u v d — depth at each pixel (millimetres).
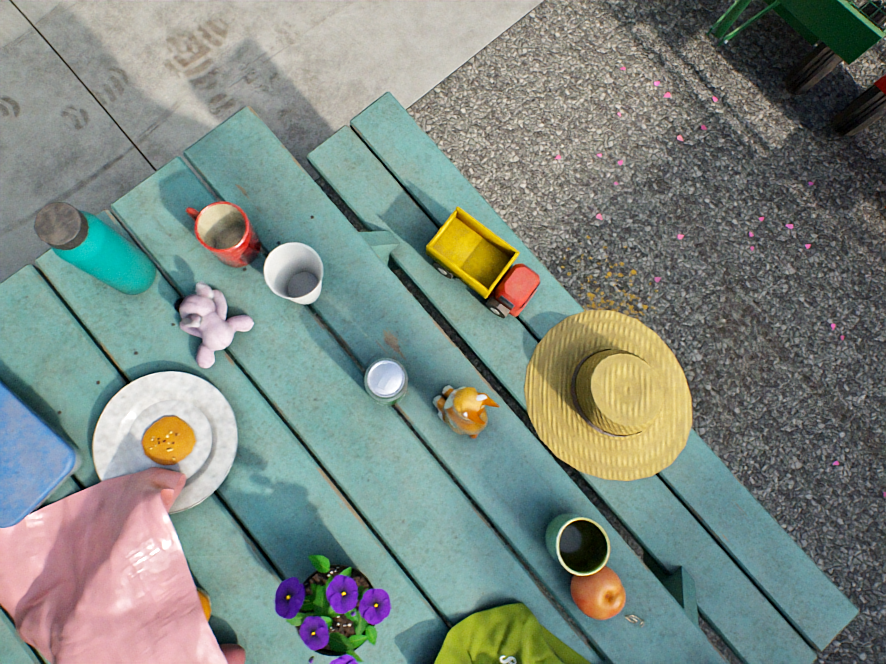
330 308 1072
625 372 1261
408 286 1846
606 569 962
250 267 1078
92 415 1023
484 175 1918
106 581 895
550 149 1943
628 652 997
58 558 976
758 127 1988
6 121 1876
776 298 1892
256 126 1123
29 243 1816
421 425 1044
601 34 2020
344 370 1054
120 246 932
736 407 1828
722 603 1307
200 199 1095
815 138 1990
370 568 1001
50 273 1060
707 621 1314
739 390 1837
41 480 936
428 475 1030
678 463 1353
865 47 1602
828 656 1721
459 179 1444
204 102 1917
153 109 1905
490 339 1381
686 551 1321
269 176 1108
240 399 1038
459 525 1019
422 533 1014
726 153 1967
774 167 1966
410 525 1015
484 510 1027
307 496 1016
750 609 1307
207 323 1002
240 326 1035
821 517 1784
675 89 1998
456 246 1350
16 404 953
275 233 1091
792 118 1998
